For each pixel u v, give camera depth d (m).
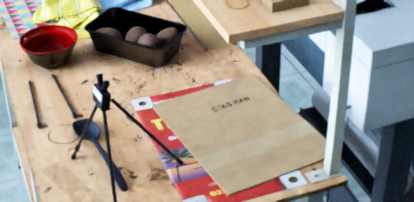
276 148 1.589
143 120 1.739
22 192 2.848
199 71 1.899
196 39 2.039
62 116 1.784
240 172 1.534
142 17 2.046
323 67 1.939
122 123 1.738
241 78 1.843
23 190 2.858
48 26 2.035
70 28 2.009
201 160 1.583
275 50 2.764
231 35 1.286
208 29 2.080
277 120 1.678
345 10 1.319
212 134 1.659
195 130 1.678
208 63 1.928
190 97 1.794
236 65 1.906
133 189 1.531
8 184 2.897
